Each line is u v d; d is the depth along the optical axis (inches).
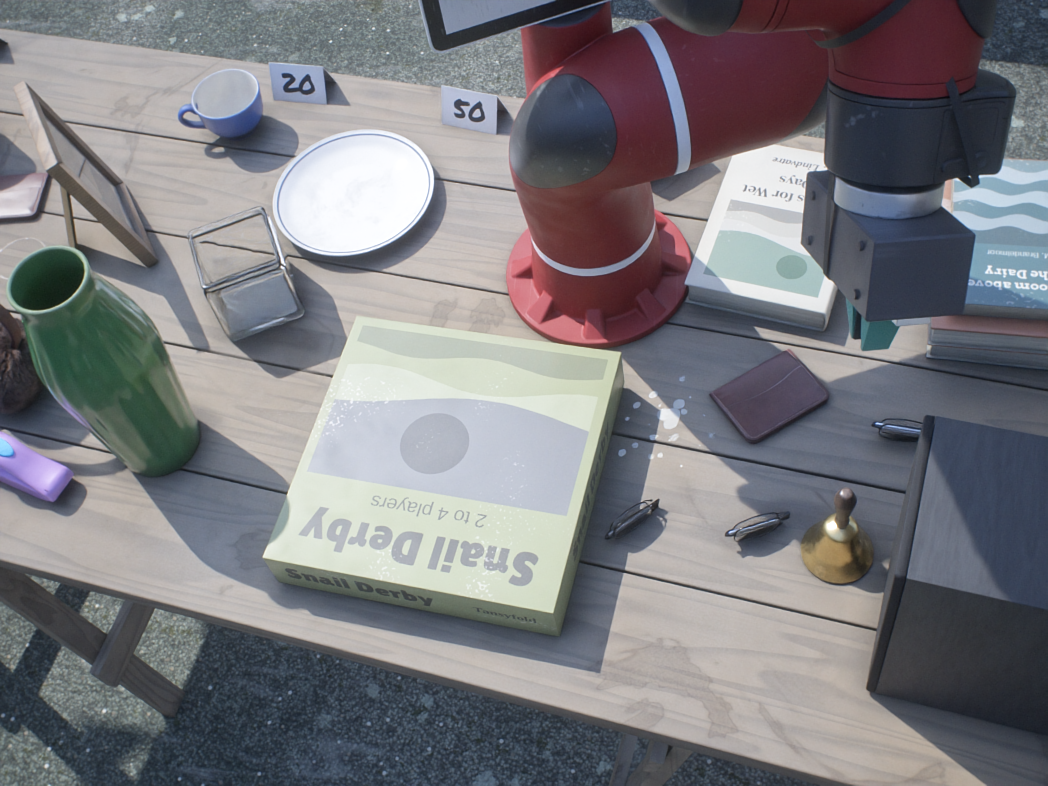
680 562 50.29
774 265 55.54
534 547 48.71
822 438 52.34
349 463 51.76
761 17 27.32
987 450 40.27
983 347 51.79
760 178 58.21
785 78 44.04
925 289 29.97
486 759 77.09
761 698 47.01
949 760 44.98
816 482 51.35
